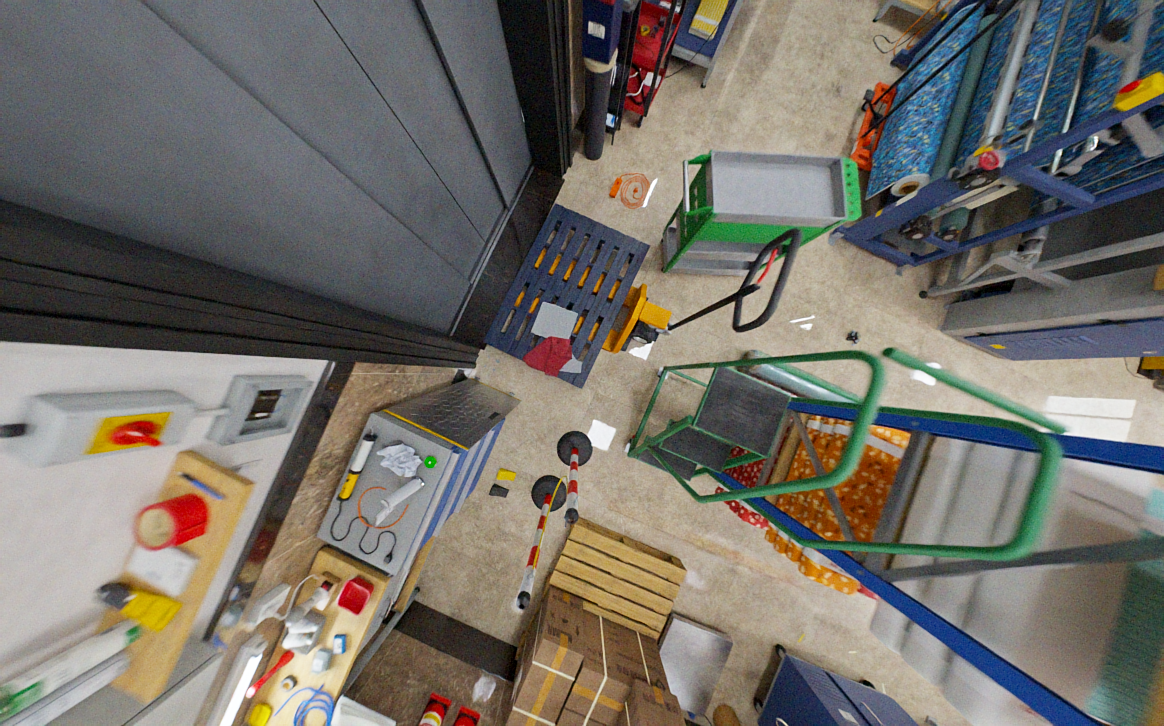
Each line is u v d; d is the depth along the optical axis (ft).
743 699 5.672
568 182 6.394
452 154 4.046
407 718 4.018
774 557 5.862
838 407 3.221
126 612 1.582
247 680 2.861
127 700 1.778
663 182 6.393
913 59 5.899
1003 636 1.697
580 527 5.519
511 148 5.248
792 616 5.781
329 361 2.561
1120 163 3.702
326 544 3.586
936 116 4.913
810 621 5.772
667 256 5.740
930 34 5.873
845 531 2.638
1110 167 3.783
